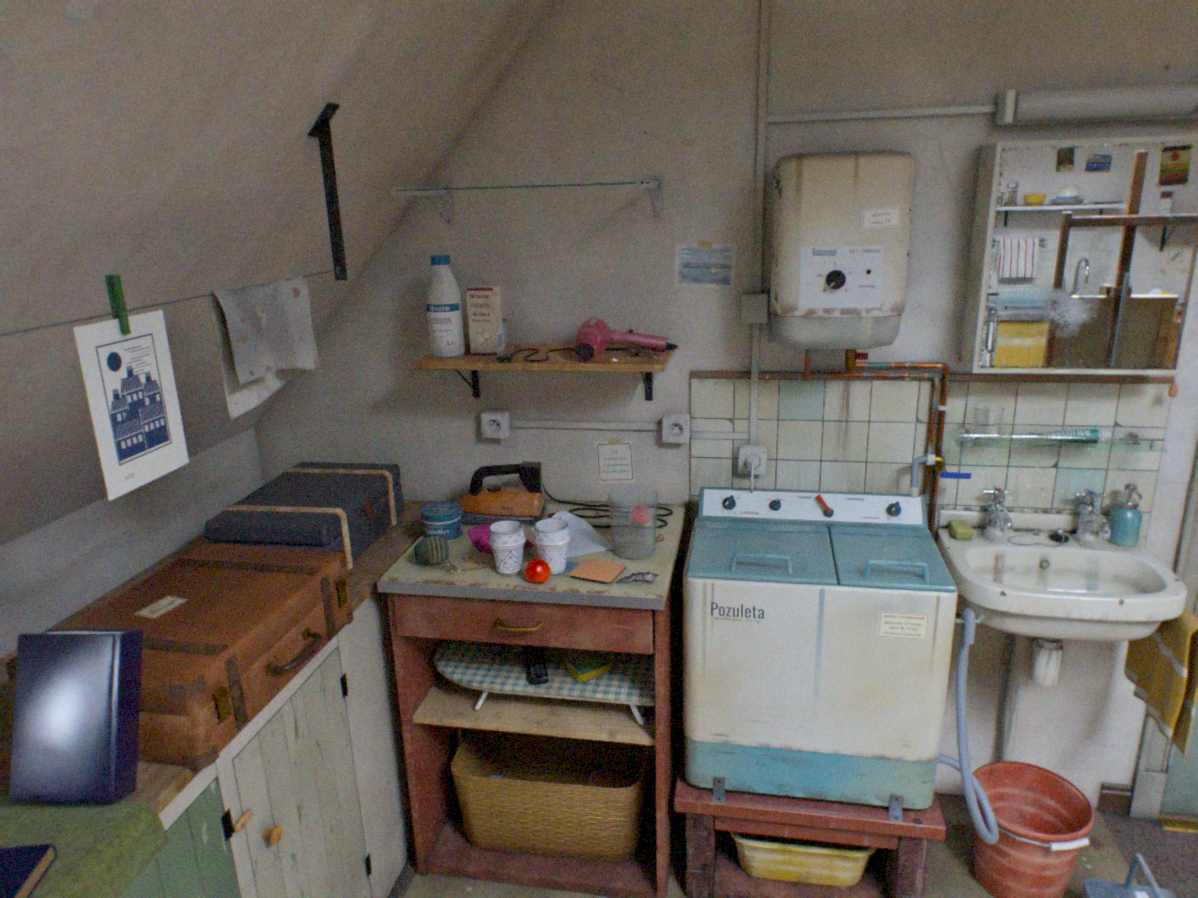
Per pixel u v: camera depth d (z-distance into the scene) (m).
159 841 1.221
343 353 2.355
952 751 2.364
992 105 1.865
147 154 1.145
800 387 2.136
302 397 2.420
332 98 1.451
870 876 2.101
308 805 1.710
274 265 1.757
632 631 1.822
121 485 1.032
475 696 2.124
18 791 1.216
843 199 1.745
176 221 1.325
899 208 1.730
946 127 1.907
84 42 0.915
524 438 2.328
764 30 1.908
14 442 1.406
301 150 1.494
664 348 2.063
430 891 2.121
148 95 1.061
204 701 1.297
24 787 1.216
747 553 1.827
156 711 1.289
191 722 1.284
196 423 2.054
